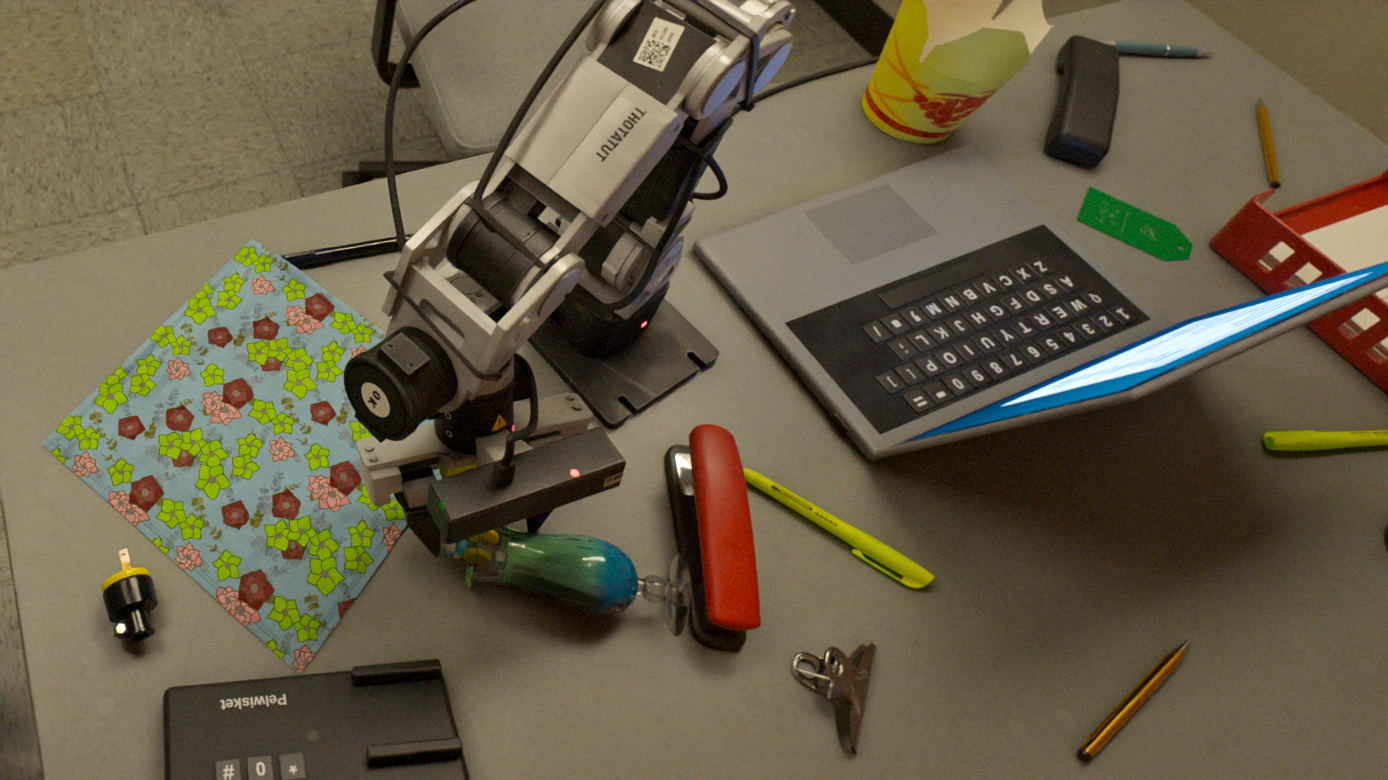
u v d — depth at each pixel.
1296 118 1.068
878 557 0.757
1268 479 0.807
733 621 0.697
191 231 0.968
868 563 0.763
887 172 1.018
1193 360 0.625
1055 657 0.720
